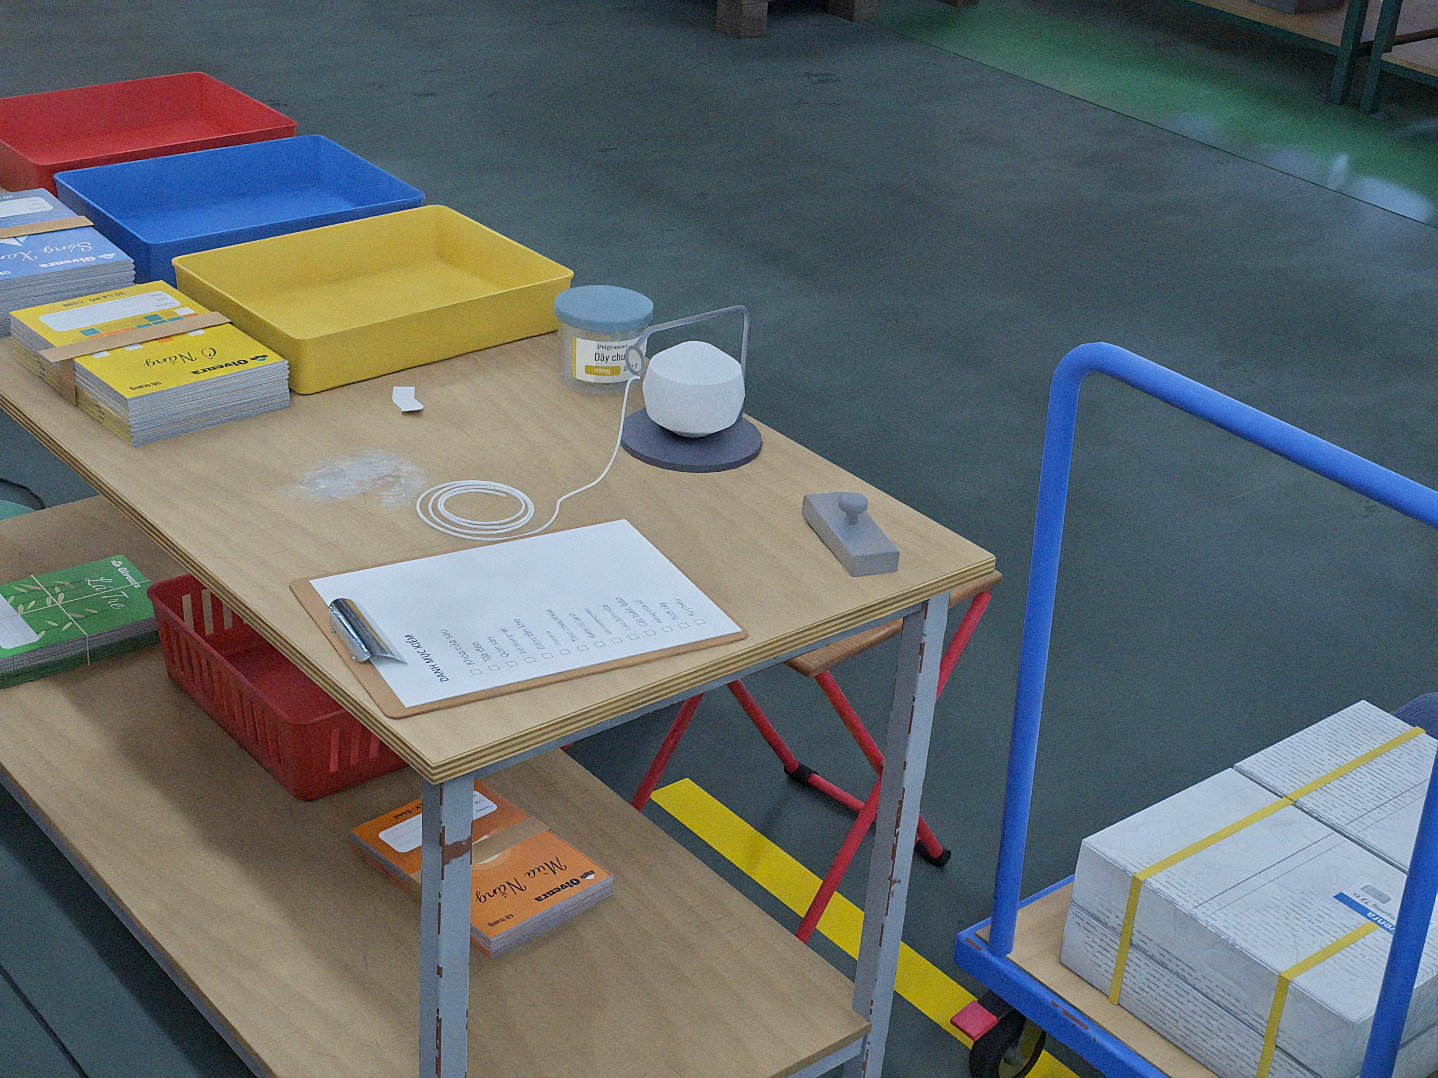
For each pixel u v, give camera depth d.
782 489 2.017
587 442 2.074
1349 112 6.063
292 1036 2.084
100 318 2.120
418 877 2.271
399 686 1.657
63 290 2.205
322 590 1.777
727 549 1.904
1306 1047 2.050
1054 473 2.003
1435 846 1.788
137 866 2.298
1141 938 2.190
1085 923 2.247
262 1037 2.079
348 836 2.373
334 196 2.619
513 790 2.475
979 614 2.546
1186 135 5.741
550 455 2.043
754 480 2.029
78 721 2.530
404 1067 2.058
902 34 6.448
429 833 1.663
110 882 2.271
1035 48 6.418
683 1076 2.076
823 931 2.631
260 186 2.606
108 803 2.393
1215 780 2.340
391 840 2.326
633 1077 2.070
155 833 2.351
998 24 6.638
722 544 1.911
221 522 1.876
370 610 1.754
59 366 2.058
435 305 2.342
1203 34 6.725
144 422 1.988
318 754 2.388
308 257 2.347
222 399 2.036
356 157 2.568
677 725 2.717
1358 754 2.409
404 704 1.635
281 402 2.084
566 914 2.271
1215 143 5.697
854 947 2.608
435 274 2.422
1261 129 5.846
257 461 1.984
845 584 1.864
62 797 2.396
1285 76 6.355
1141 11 6.929
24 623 2.631
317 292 2.348
